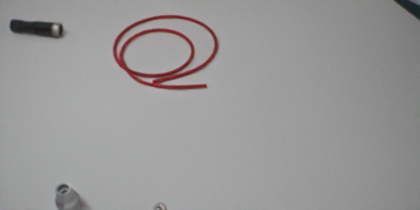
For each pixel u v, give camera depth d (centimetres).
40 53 87.4
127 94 79.9
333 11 96.1
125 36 90.7
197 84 80.5
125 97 79.4
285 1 98.6
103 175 68.4
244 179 67.8
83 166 69.5
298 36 90.5
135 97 79.4
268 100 78.7
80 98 79.3
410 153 71.0
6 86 81.3
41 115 76.6
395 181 67.5
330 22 93.5
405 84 81.3
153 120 75.8
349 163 69.7
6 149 71.8
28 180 67.9
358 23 93.3
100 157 70.7
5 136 73.6
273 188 66.8
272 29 92.1
